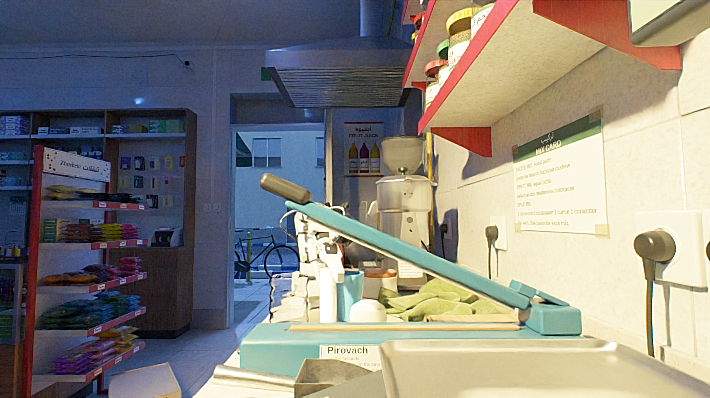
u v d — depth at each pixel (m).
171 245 3.356
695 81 0.392
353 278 0.730
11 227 3.708
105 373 2.574
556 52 0.542
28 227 3.507
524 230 0.791
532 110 0.752
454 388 0.263
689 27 0.273
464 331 0.479
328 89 2.257
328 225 0.492
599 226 0.544
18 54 3.832
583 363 0.306
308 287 0.836
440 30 0.942
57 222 1.853
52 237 1.845
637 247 0.427
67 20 3.414
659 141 0.439
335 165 3.712
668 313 0.429
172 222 3.692
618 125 0.508
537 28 0.473
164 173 3.715
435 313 0.732
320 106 2.589
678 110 0.415
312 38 3.787
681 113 0.409
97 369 1.857
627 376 0.280
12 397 1.717
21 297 1.766
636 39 0.300
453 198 1.359
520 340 0.336
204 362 2.762
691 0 0.250
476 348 0.333
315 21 3.466
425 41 0.999
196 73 3.796
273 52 1.920
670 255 0.405
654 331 0.449
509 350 0.331
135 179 3.631
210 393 0.440
